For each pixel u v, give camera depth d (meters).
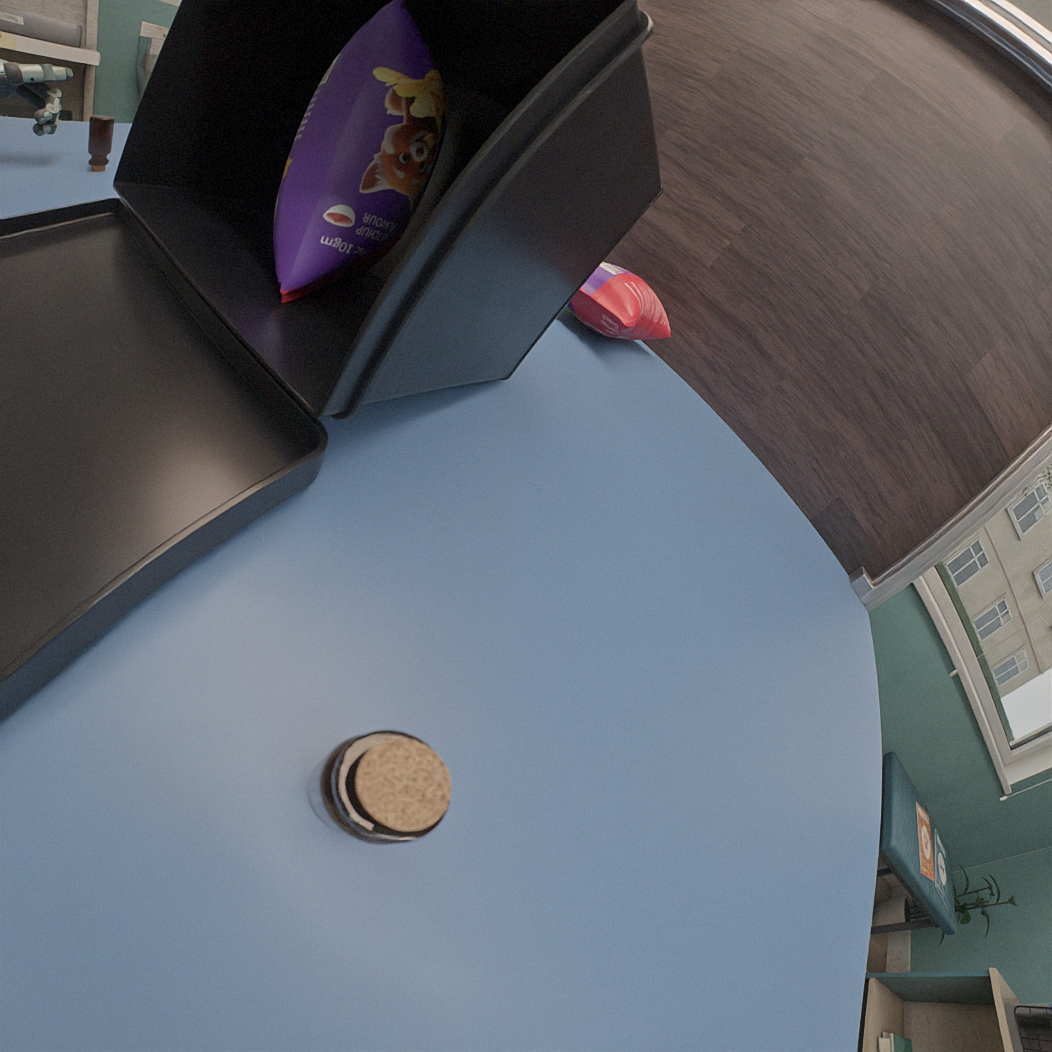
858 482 0.462
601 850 0.124
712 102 0.346
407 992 0.064
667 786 0.155
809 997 0.094
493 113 0.204
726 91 0.327
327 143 0.131
